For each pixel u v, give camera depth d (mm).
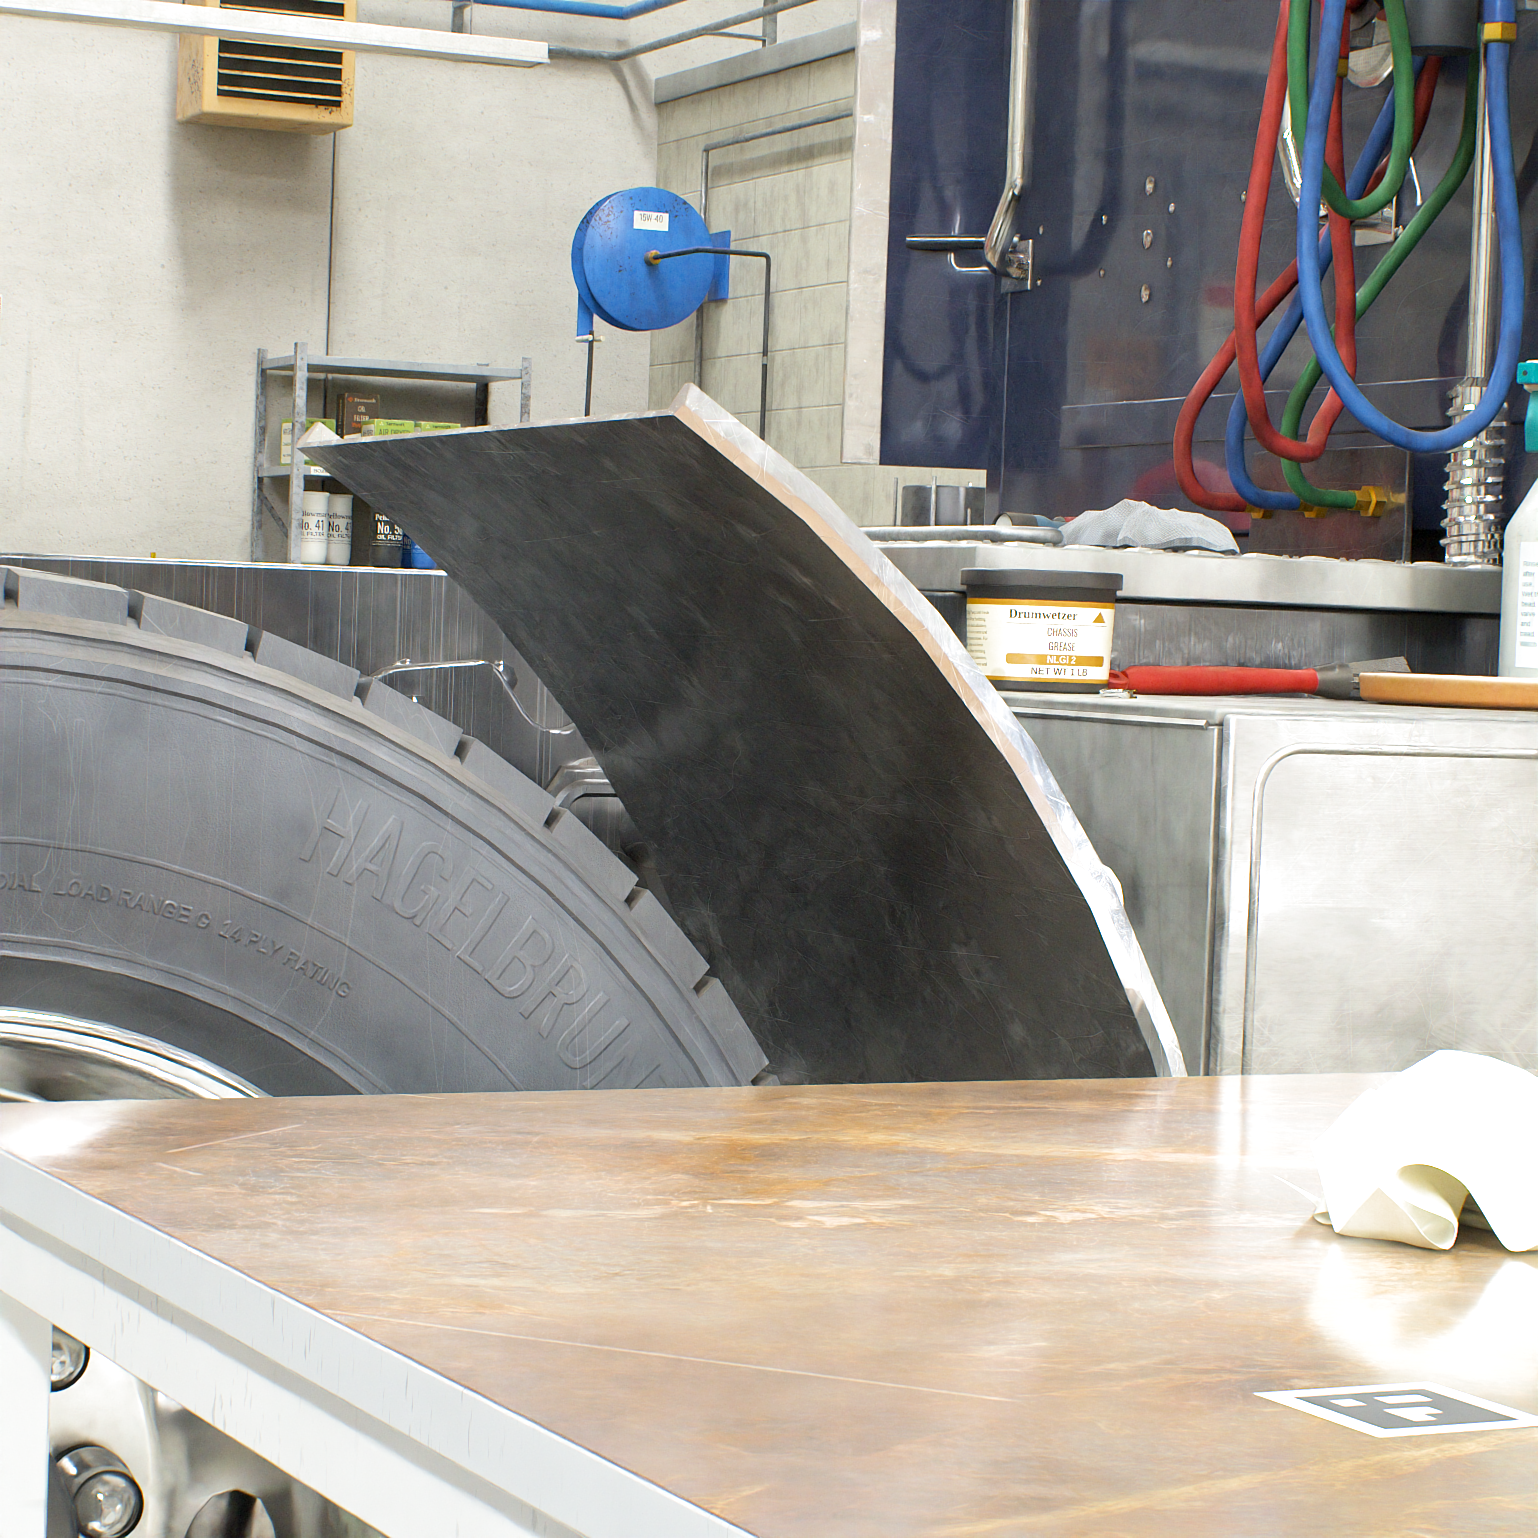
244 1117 1689
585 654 2394
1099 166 4421
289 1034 1829
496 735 2686
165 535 13500
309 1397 1263
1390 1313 1297
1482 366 3488
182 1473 2100
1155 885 2448
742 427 1907
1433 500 3807
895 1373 1159
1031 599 2704
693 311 13565
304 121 13156
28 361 13266
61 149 13277
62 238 13294
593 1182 1532
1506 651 2940
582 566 2252
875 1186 1550
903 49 4623
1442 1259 1417
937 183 4634
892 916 2236
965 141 4636
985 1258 1380
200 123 13295
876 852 2207
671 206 13508
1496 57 3328
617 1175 1554
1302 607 2983
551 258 14057
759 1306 1265
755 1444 1051
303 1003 1826
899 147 4627
